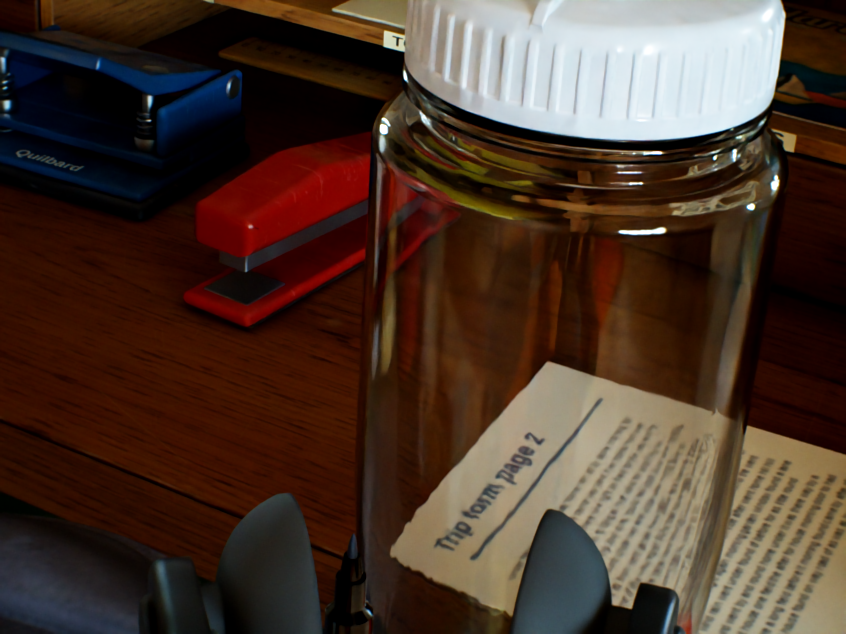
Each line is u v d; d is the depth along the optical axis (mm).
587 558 277
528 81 300
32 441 602
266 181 685
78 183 767
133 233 749
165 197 770
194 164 789
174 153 772
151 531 560
